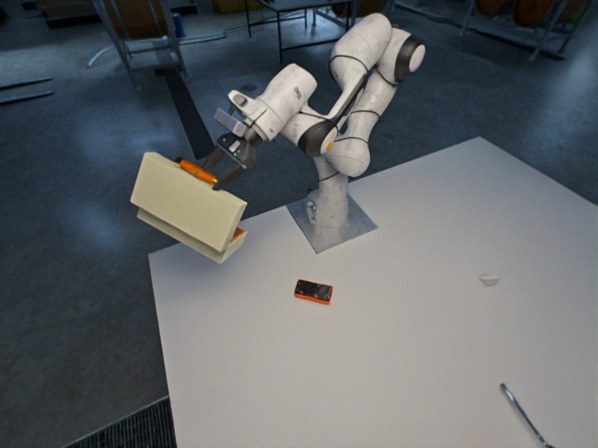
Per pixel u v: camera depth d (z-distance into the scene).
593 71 4.218
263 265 1.052
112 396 1.513
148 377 1.571
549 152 2.897
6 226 2.337
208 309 0.941
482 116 3.397
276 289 0.985
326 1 4.288
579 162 2.780
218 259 0.705
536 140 3.044
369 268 1.036
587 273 1.008
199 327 0.901
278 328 0.895
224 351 0.851
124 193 2.584
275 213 1.227
